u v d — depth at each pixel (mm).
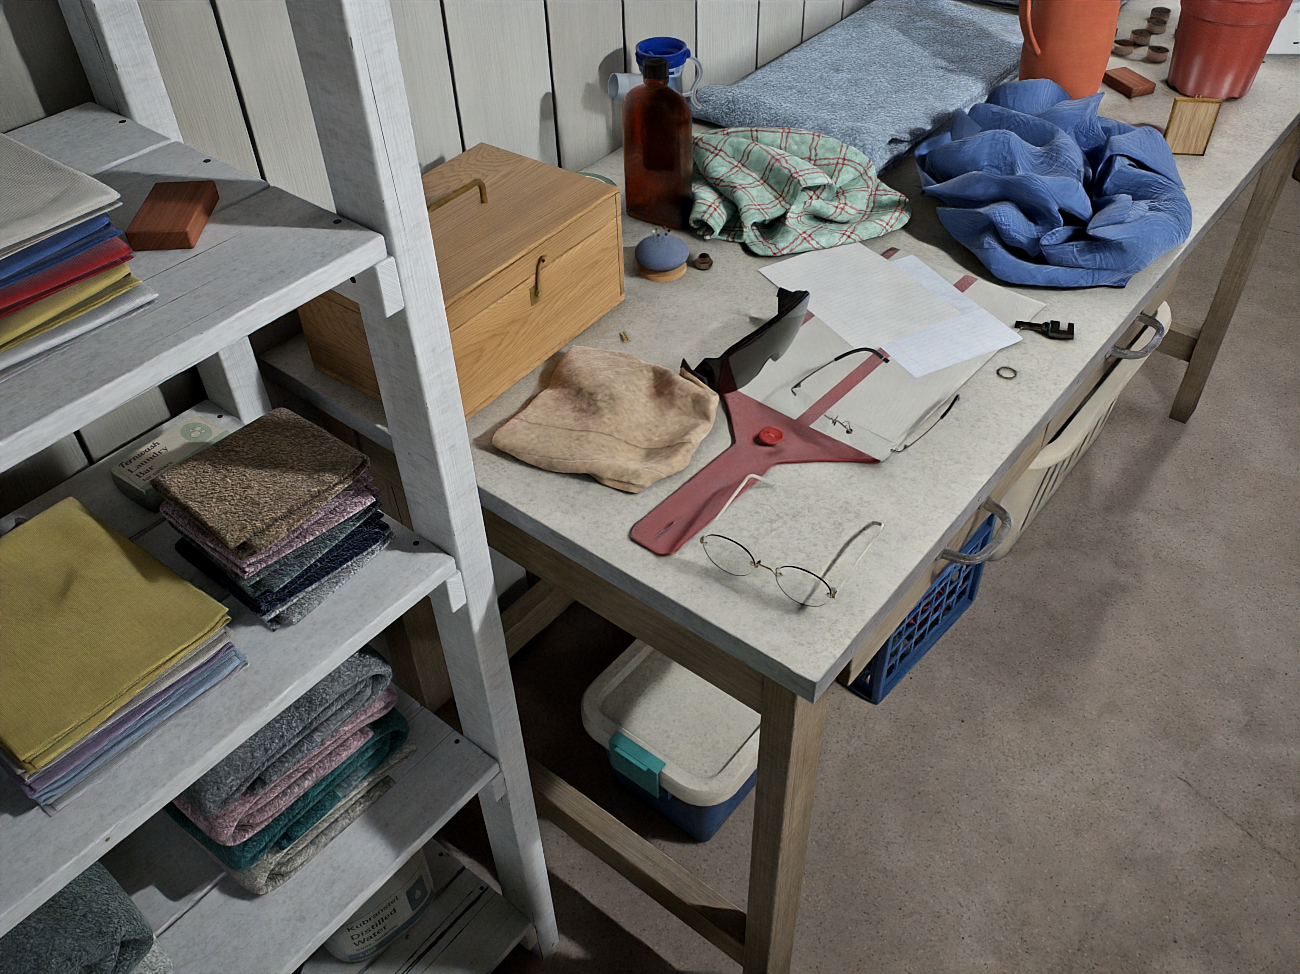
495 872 1715
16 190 701
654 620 1104
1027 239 1337
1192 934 1615
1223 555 2164
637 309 1321
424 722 1300
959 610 2063
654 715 1673
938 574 1176
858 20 1932
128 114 960
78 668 883
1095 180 1396
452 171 1274
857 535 1034
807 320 1289
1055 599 2093
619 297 1326
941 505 1061
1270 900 1649
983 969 1585
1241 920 1628
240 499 957
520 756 1290
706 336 1276
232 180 863
